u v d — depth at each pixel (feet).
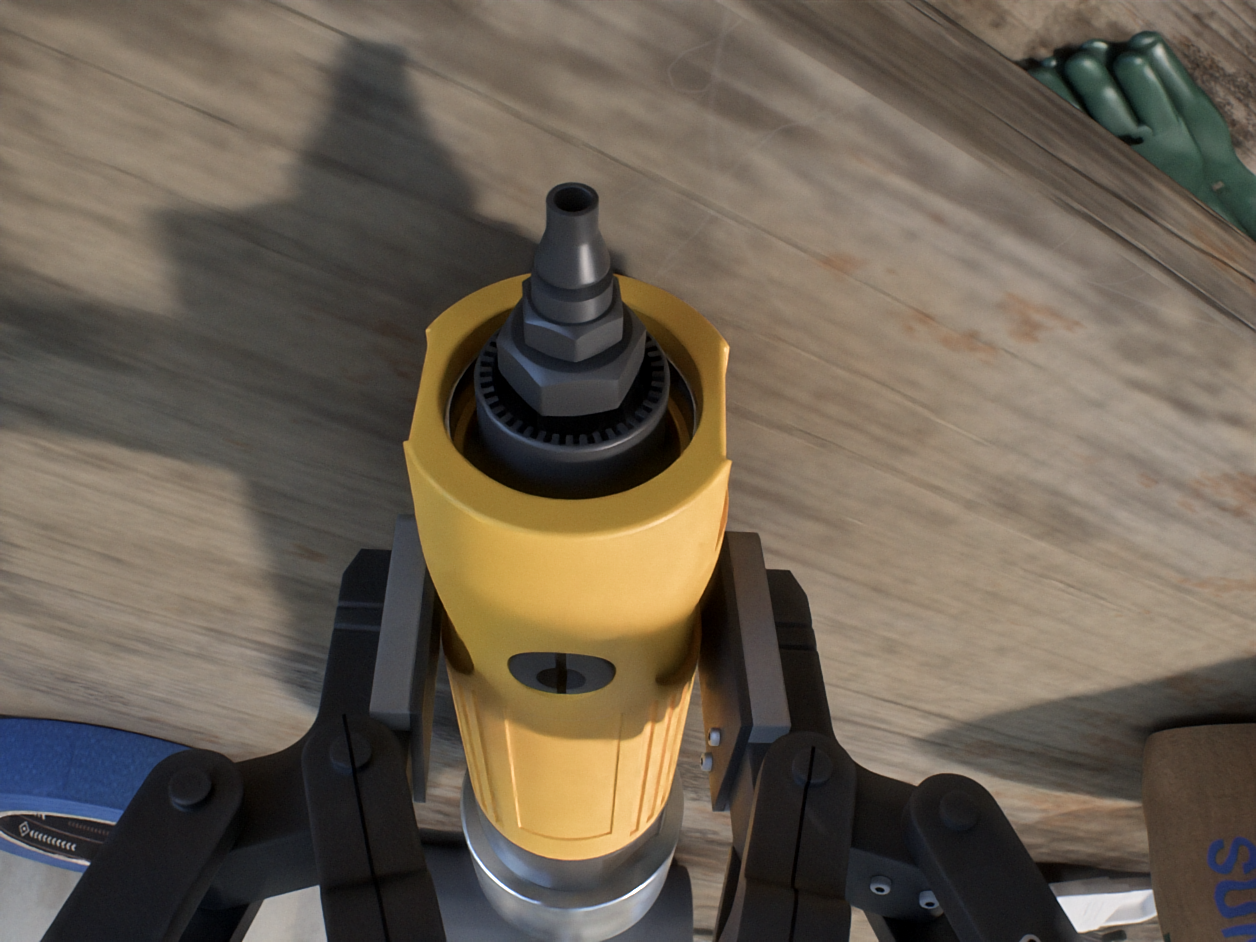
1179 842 0.831
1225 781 0.838
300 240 0.459
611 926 0.789
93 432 0.588
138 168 0.427
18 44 0.376
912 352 0.504
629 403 0.441
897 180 0.420
